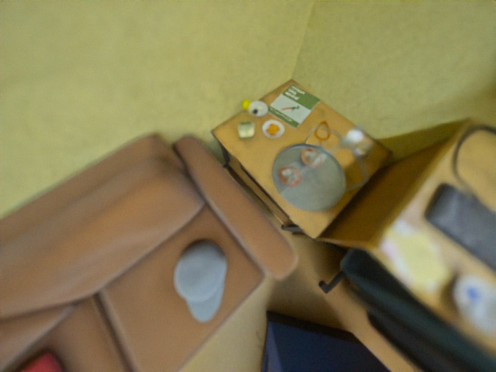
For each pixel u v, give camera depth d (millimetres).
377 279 543
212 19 395
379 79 572
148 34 334
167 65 403
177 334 496
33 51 254
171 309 516
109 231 361
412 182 457
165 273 563
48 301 379
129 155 441
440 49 428
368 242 385
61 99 317
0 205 382
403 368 792
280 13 516
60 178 430
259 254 449
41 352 476
